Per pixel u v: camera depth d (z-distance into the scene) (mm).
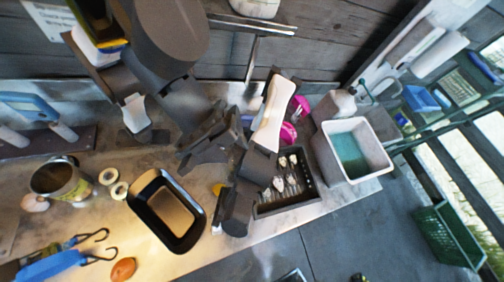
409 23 819
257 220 673
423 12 781
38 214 487
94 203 538
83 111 650
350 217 1823
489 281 1814
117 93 337
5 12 477
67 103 645
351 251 1651
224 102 254
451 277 1889
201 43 138
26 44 550
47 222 486
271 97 372
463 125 1871
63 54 605
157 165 647
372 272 1623
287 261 1428
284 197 755
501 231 1708
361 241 1735
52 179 489
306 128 998
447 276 1878
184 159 226
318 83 1078
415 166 2317
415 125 2270
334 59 1088
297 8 731
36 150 542
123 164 613
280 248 1457
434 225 1996
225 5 422
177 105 190
